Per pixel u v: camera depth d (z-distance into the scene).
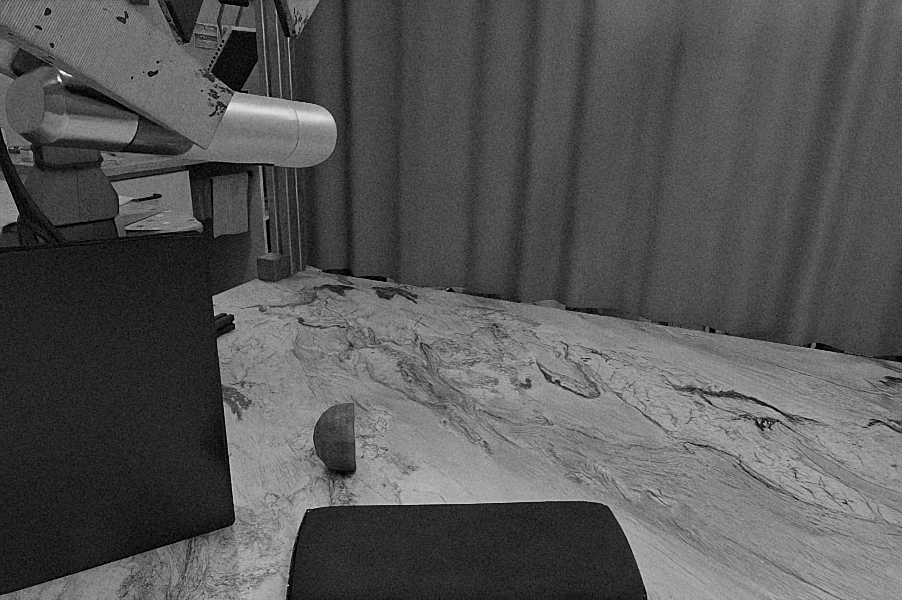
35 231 0.613
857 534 0.483
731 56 0.778
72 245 0.384
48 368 0.384
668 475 0.550
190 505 0.456
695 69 0.794
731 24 0.765
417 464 0.557
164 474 0.439
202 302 0.418
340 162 1.051
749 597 0.421
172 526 0.454
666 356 0.787
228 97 0.151
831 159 0.758
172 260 0.402
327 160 1.047
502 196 0.950
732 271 0.844
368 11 0.942
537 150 0.893
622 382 0.717
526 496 0.518
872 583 0.436
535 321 0.891
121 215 1.494
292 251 1.058
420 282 1.024
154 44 0.132
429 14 0.898
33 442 0.392
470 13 0.896
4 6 0.109
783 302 0.841
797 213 0.809
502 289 0.998
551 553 0.403
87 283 0.382
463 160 0.963
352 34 0.950
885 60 0.725
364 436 0.599
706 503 0.514
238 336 0.818
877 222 0.763
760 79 0.773
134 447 0.424
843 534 0.482
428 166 0.965
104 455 0.416
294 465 0.552
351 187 1.030
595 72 0.842
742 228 0.824
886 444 0.605
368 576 0.380
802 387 0.715
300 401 0.660
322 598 0.369
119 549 0.439
